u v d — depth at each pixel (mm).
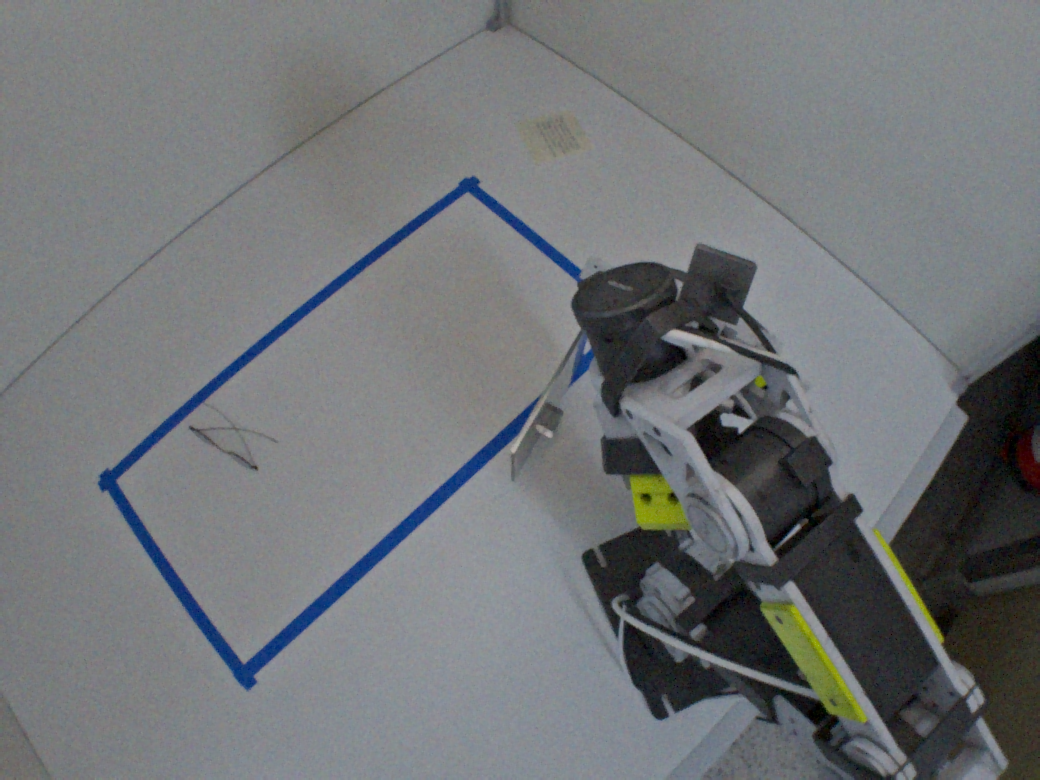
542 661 690
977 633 1275
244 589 710
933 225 713
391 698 671
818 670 316
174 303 848
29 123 582
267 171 933
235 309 844
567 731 661
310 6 769
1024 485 1210
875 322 852
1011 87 513
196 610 698
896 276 819
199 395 798
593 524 747
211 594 706
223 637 688
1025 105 514
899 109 641
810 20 648
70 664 663
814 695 373
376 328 835
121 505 741
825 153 776
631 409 352
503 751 652
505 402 801
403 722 662
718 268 400
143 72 656
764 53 735
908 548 1598
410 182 924
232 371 811
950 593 1493
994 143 570
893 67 609
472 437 784
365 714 664
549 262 875
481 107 982
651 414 340
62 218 705
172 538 729
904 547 1599
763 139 843
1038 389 1664
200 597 704
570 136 960
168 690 661
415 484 761
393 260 874
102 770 618
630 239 892
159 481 755
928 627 315
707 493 321
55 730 631
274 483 758
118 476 755
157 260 875
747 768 1398
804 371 822
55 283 761
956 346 806
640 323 348
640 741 657
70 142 642
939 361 832
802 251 892
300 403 796
